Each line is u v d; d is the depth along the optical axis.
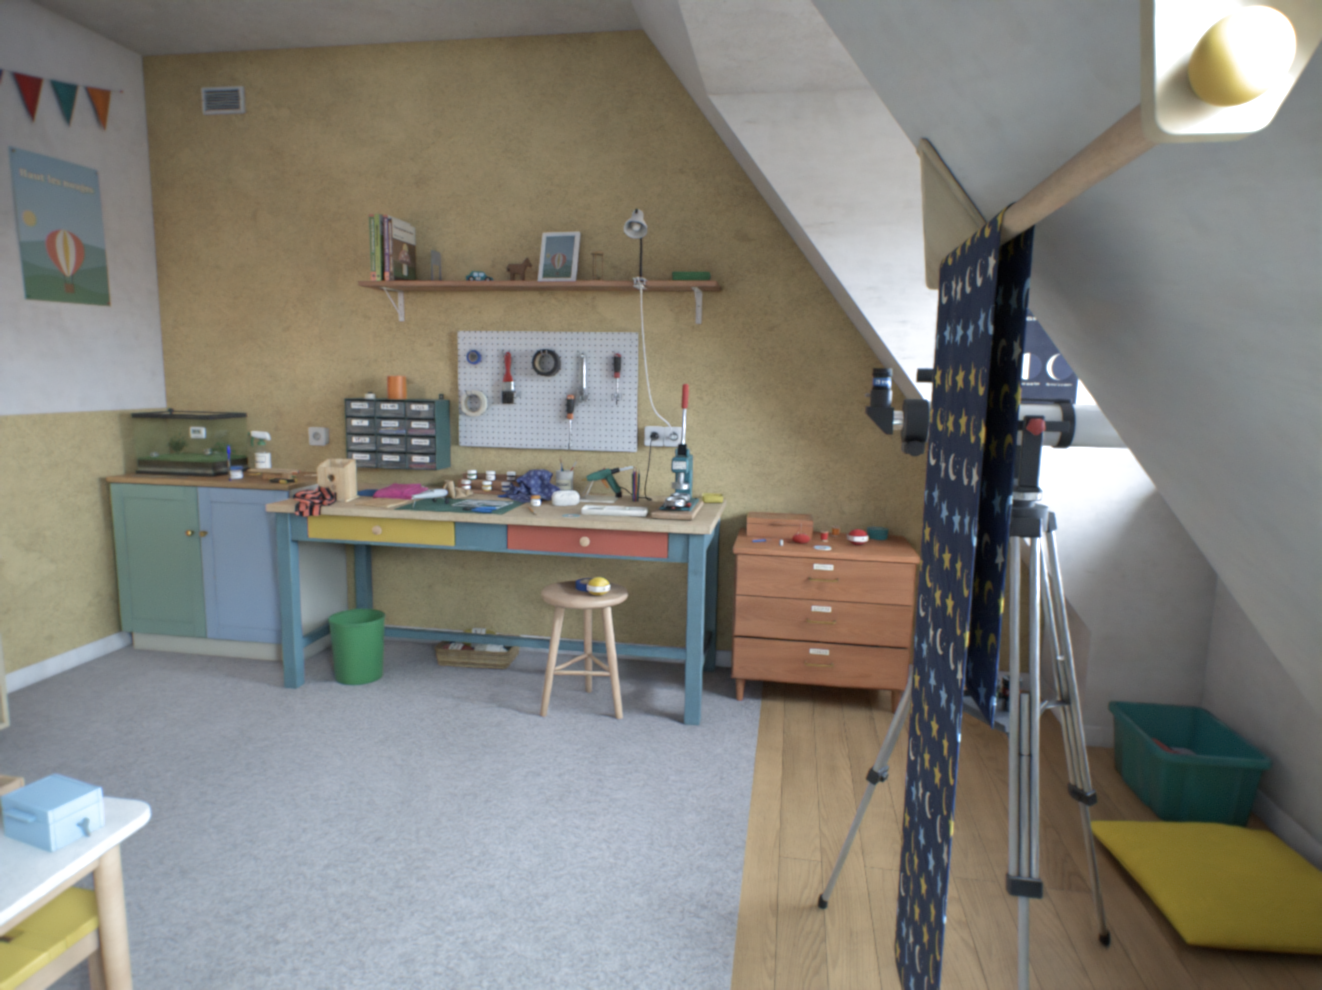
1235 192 0.550
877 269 2.740
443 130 3.427
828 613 3.020
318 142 3.528
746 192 3.254
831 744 2.808
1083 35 0.591
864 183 2.709
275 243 3.629
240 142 3.589
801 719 3.009
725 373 3.371
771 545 3.093
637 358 3.401
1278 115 0.470
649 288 3.265
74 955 1.436
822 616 3.025
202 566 3.448
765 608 3.058
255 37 3.388
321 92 3.494
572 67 3.300
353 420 3.522
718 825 2.287
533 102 3.346
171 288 3.748
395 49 3.413
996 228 0.748
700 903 1.947
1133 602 2.753
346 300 3.610
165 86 3.611
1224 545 1.021
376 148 3.487
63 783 1.374
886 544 3.154
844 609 3.007
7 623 3.106
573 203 3.378
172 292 3.750
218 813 2.299
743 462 3.411
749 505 3.433
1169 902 1.886
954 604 0.873
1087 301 0.909
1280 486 0.774
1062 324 1.033
